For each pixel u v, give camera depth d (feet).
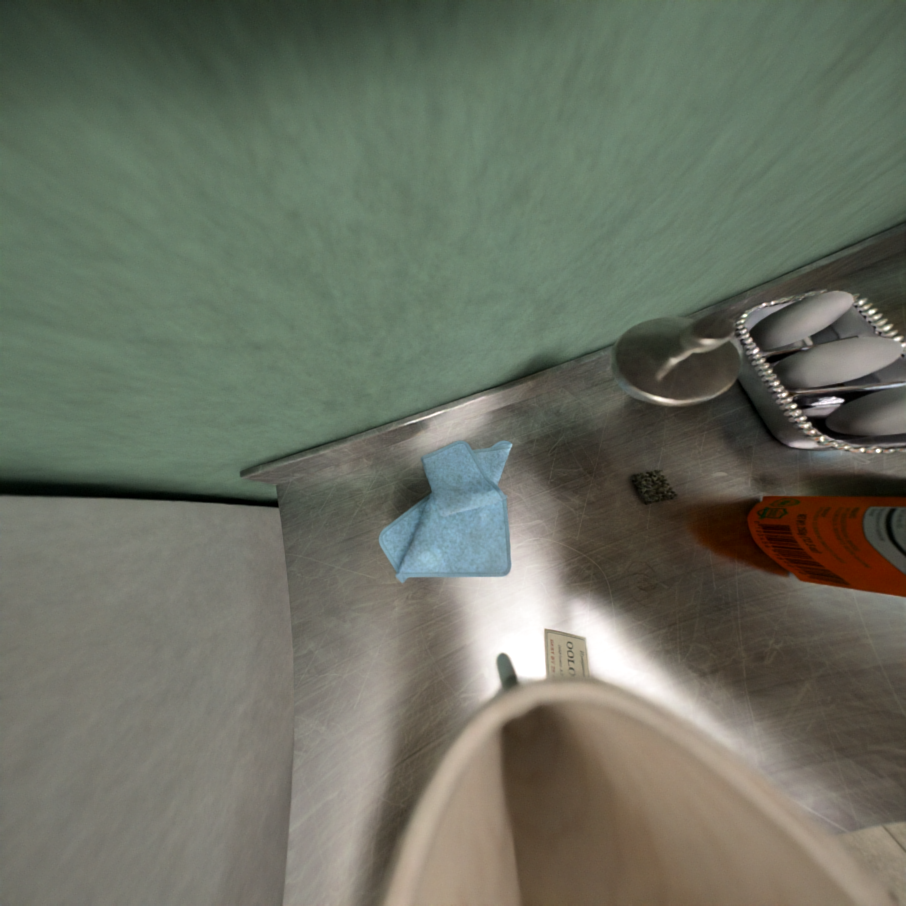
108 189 0.389
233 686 1.029
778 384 1.255
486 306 0.728
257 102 0.359
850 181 0.971
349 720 0.951
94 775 0.759
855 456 1.256
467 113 0.418
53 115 0.353
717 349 0.642
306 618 1.053
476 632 1.024
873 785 0.942
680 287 1.064
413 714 0.950
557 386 1.397
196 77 0.344
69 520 0.818
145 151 0.371
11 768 0.687
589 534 1.147
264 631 1.191
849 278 1.564
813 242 1.210
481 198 0.501
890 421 1.152
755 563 1.112
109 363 0.566
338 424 1.014
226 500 1.326
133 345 0.543
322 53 0.350
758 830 0.234
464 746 0.215
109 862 0.772
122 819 0.788
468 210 0.507
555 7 0.396
